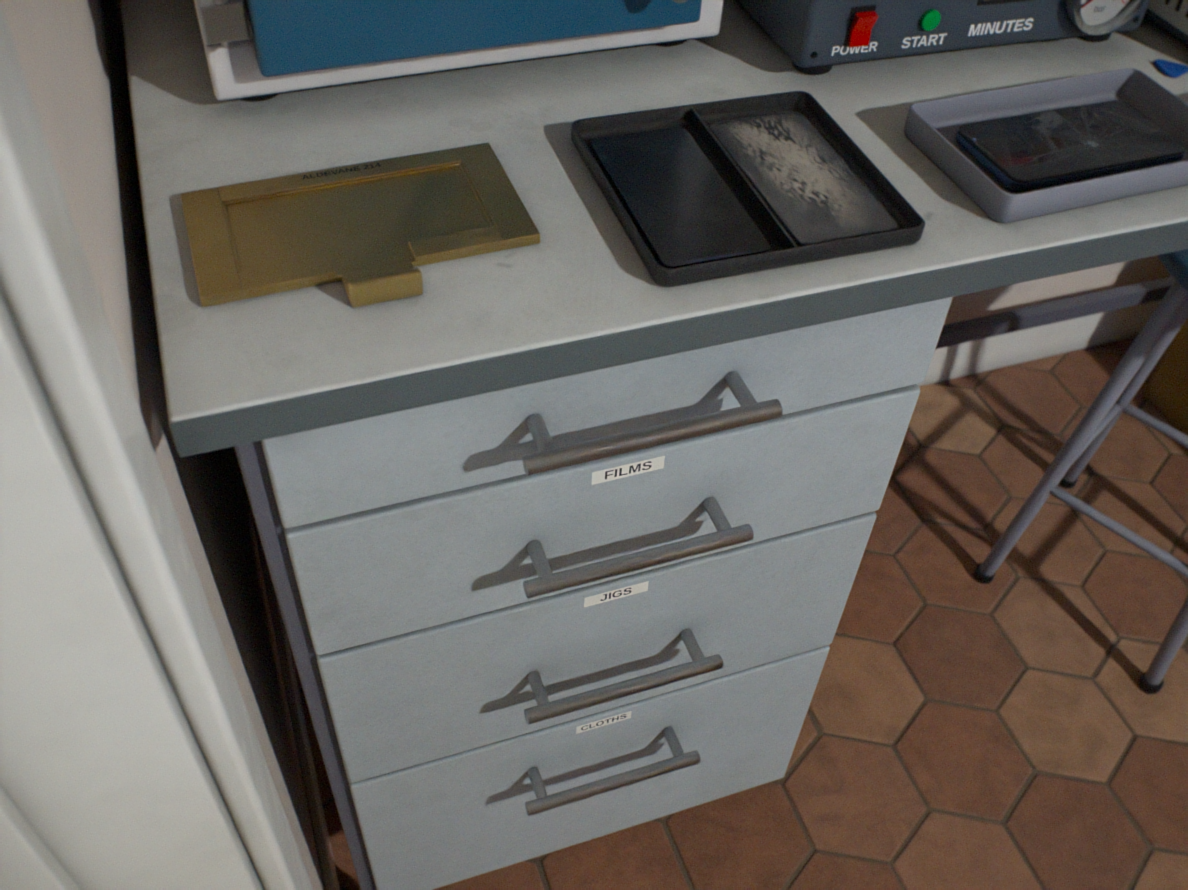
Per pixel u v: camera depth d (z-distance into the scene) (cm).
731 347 67.3
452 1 69.7
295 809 102.6
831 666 149.3
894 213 68.1
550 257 64.0
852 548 89.1
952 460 176.8
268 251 62.7
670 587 84.0
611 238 65.5
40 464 34.0
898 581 159.7
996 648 152.4
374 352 57.8
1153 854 132.6
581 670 88.2
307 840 109.1
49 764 44.8
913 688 147.5
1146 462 178.4
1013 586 160.0
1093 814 135.9
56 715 42.8
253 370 56.5
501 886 127.0
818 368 71.5
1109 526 141.7
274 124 72.7
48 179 33.1
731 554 83.7
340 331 58.8
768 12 80.4
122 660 41.8
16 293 31.0
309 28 67.8
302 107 74.3
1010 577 161.0
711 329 62.2
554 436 67.6
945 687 147.8
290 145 71.0
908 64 82.2
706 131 72.3
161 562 40.7
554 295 61.6
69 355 33.0
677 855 130.7
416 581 73.0
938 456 177.2
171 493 62.0
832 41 77.1
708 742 105.7
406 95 75.9
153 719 45.0
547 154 71.5
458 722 87.5
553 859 129.5
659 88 78.0
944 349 183.2
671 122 74.2
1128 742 143.3
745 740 108.3
